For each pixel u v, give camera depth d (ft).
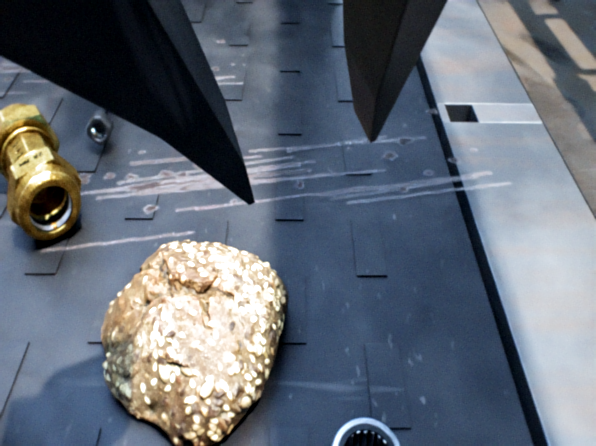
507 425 1.053
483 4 2.356
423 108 1.799
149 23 0.243
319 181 1.539
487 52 2.065
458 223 1.432
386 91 0.383
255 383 1.036
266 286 1.127
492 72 1.964
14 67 1.924
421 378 1.120
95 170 1.556
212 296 1.068
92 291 1.260
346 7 0.405
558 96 1.861
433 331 1.199
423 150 1.644
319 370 1.129
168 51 0.261
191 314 1.041
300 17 2.244
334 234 1.397
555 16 2.286
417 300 1.257
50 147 1.441
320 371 1.127
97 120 1.552
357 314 1.227
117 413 1.057
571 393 1.101
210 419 0.981
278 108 1.786
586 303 1.257
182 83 0.283
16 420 1.045
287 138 1.675
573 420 1.062
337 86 1.876
